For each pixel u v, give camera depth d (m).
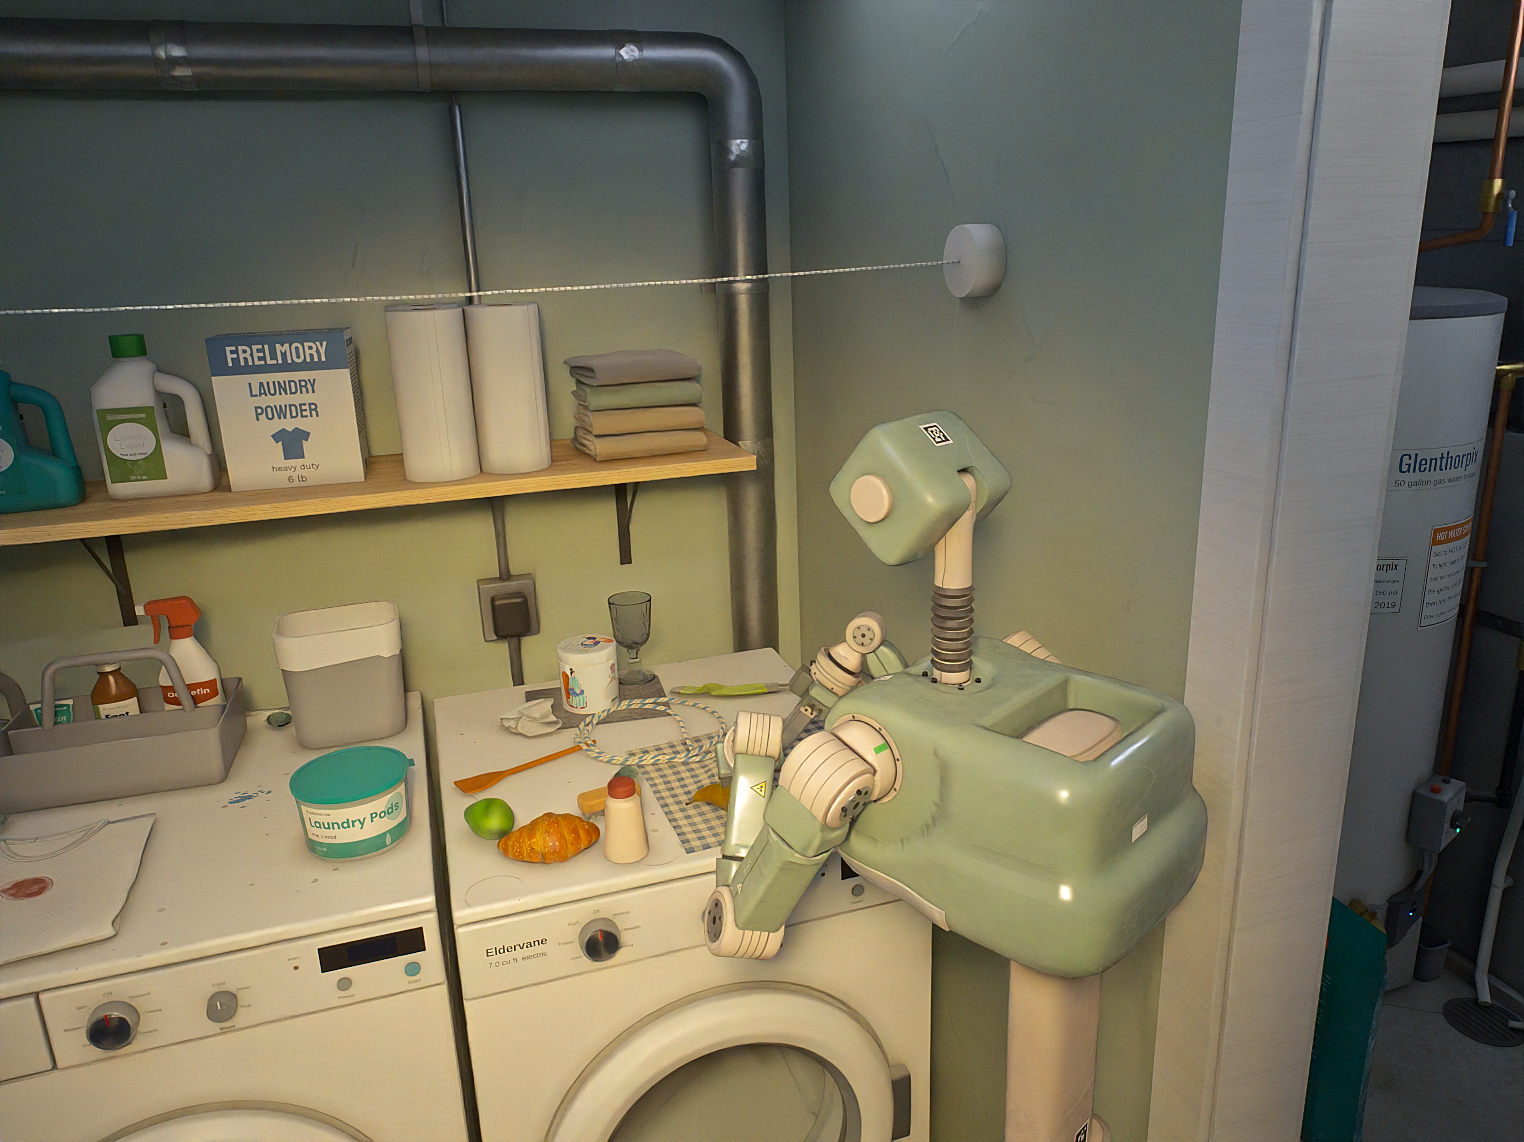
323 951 1.373
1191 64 1.069
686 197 2.112
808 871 1.071
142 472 1.735
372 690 1.831
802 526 2.337
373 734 1.855
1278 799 1.128
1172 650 1.205
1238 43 1.008
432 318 1.722
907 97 1.643
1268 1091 1.247
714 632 2.374
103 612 1.980
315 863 1.491
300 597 2.081
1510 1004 2.518
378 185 1.938
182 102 1.814
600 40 1.894
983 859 0.993
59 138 1.774
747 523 2.215
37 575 1.930
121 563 1.963
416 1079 1.467
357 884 1.437
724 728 1.849
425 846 1.523
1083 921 0.940
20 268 1.803
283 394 1.754
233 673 2.079
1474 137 2.333
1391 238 0.986
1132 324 1.203
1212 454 1.083
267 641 2.083
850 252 1.917
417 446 1.778
